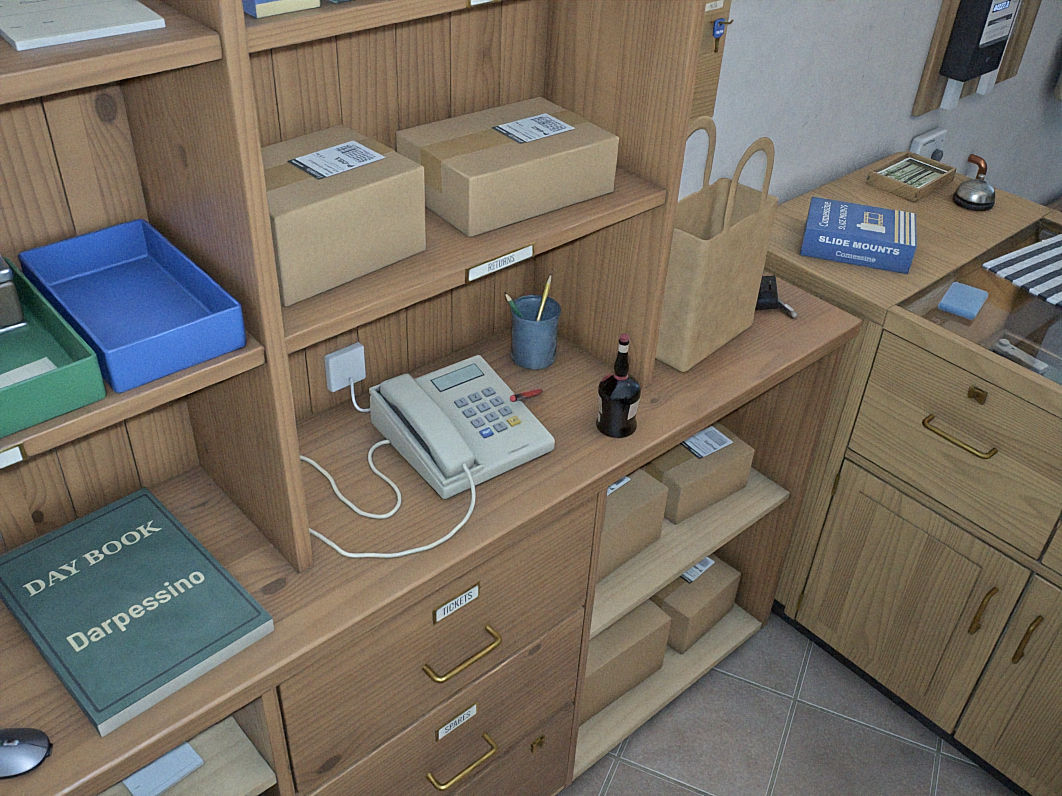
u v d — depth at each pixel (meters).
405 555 1.274
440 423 1.369
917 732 2.151
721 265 1.549
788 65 1.903
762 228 1.603
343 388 1.507
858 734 2.141
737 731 2.133
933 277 1.867
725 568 2.222
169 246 1.100
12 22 0.822
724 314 1.638
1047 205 3.232
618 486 1.829
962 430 1.755
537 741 1.727
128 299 1.090
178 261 1.095
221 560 1.253
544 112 1.372
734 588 2.226
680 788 2.021
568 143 1.291
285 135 1.231
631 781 2.028
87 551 1.223
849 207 1.951
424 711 1.434
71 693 1.078
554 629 1.575
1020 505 1.725
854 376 1.888
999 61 2.321
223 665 1.128
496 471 1.388
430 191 1.280
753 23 1.768
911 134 2.387
